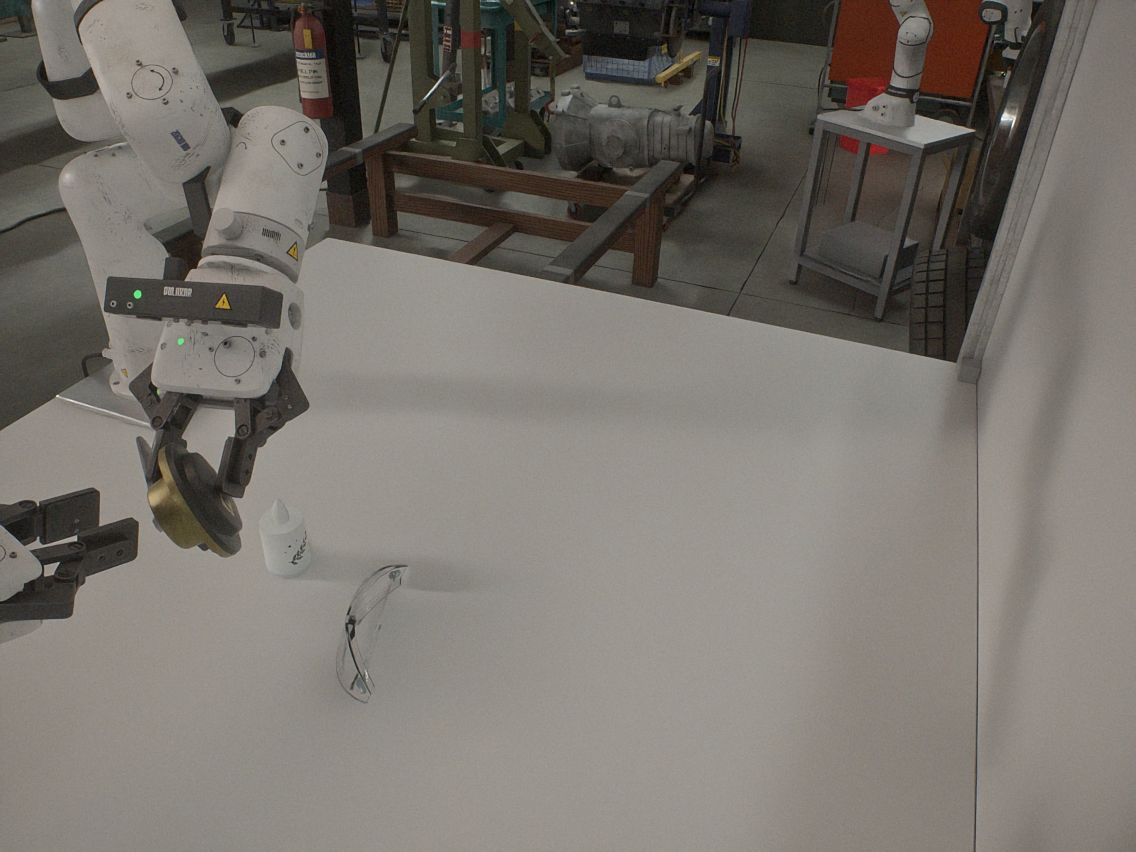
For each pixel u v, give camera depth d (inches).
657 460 41.87
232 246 25.25
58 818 25.27
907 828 26.05
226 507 23.99
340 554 35.57
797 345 52.30
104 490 38.47
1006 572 30.88
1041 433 30.76
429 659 31.12
